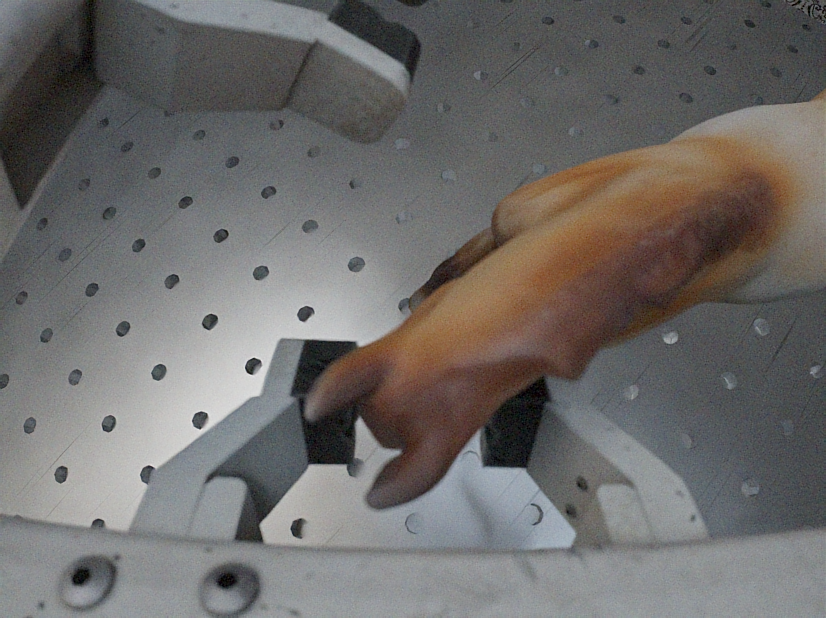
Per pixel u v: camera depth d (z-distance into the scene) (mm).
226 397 335
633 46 435
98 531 51
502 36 445
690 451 306
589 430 76
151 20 62
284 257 371
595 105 410
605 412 318
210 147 415
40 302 370
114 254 382
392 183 390
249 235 380
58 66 70
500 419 84
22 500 314
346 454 89
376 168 396
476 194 382
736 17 449
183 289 366
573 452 78
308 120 419
